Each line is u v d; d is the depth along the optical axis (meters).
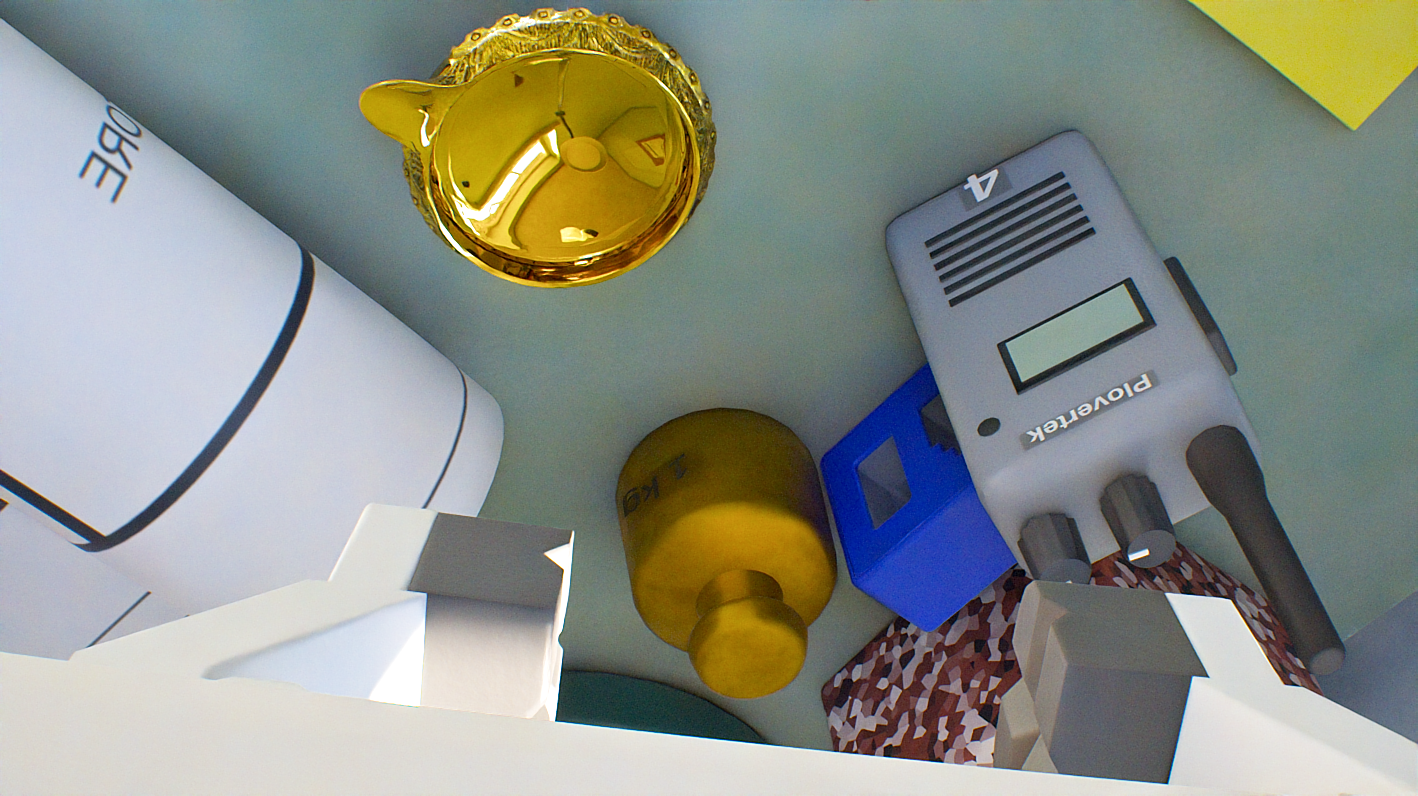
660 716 0.539
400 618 0.118
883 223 0.472
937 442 0.484
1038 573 0.380
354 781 0.079
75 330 0.377
